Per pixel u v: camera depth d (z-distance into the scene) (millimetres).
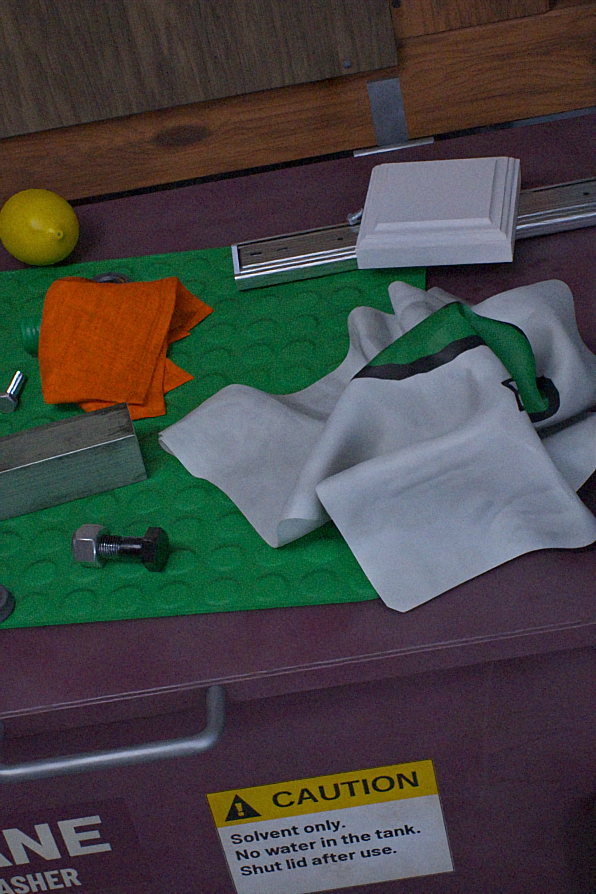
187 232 1347
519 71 1476
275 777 1057
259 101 1482
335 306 1236
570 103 1495
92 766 968
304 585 1033
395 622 1003
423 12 1442
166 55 1439
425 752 1050
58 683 1013
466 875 1117
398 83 1379
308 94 1480
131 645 1025
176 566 1064
